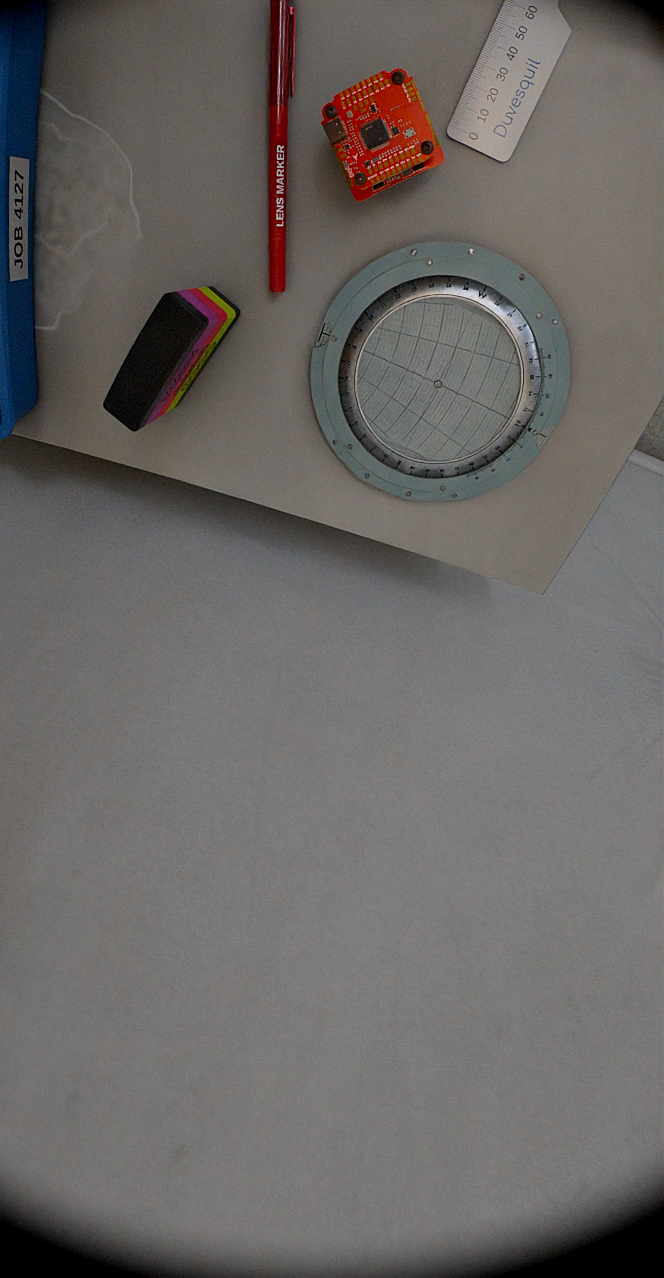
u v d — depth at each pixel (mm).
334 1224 108
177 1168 112
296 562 372
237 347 260
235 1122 126
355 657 309
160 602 303
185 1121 123
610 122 162
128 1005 146
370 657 312
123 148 201
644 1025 171
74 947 155
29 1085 119
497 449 262
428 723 281
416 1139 131
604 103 158
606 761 291
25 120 183
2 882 164
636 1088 150
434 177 193
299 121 186
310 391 268
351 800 232
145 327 208
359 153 171
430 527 307
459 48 156
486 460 268
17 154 190
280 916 183
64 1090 121
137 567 323
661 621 455
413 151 167
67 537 329
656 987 185
